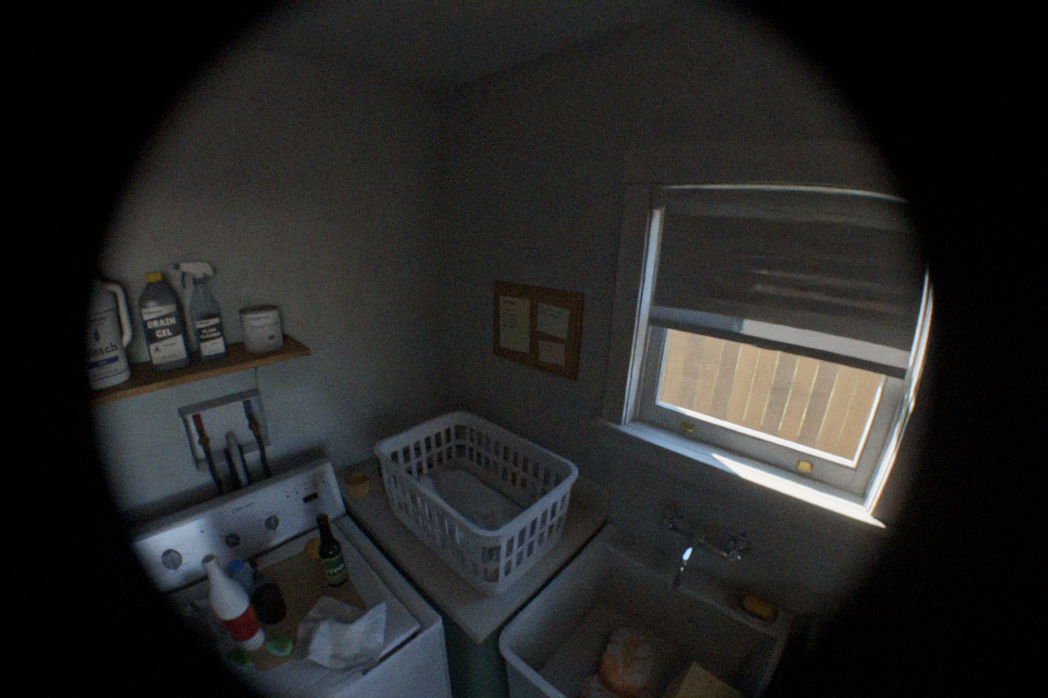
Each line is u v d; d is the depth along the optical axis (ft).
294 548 3.446
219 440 3.627
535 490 4.598
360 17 2.683
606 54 3.075
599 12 2.640
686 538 3.331
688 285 3.142
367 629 2.611
